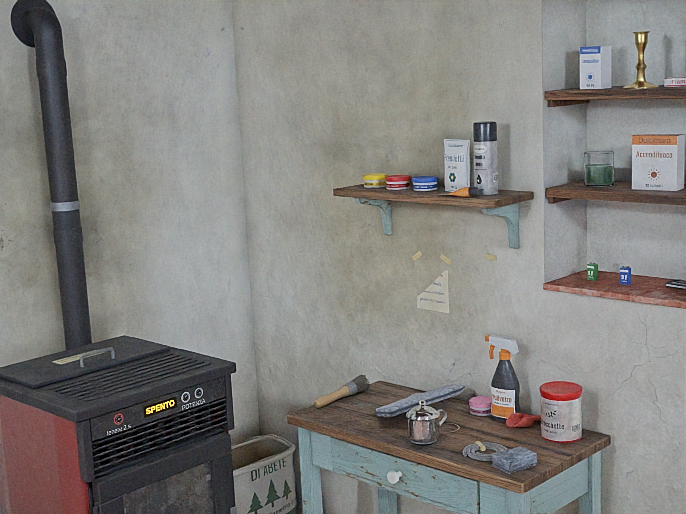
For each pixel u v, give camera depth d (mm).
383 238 3266
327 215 3423
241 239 3712
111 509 2622
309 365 3611
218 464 2863
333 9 3250
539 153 2814
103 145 3267
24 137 3072
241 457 3679
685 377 2625
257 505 3462
